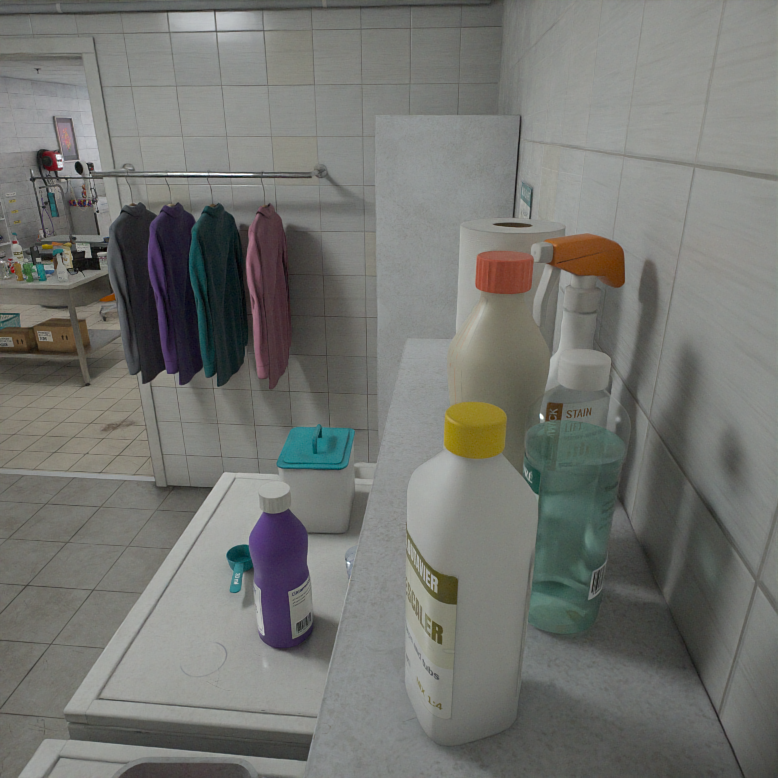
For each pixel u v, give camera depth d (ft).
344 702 1.240
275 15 8.167
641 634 1.406
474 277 2.126
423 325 5.973
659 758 1.128
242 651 2.837
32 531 9.990
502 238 2.022
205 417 10.636
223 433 10.725
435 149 5.349
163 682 2.679
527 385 1.493
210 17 8.251
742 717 1.120
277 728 2.472
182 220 8.668
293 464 3.497
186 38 8.377
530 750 1.143
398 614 1.465
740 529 1.152
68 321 15.942
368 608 1.484
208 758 2.178
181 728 2.515
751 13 1.182
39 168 31.328
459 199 5.490
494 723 1.150
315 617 3.034
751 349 1.135
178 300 8.561
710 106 1.356
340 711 1.221
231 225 8.908
